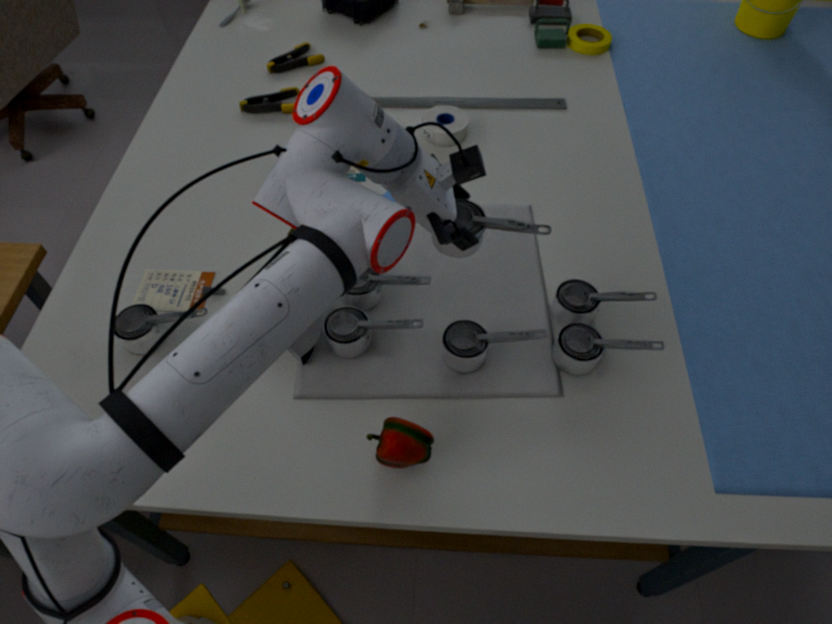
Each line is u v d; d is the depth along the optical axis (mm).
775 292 1120
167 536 1483
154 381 505
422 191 753
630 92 1500
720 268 1155
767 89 1514
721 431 952
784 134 1404
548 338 1058
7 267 1225
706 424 960
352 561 1631
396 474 913
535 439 946
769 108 1465
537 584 1595
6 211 2442
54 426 473
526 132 1403
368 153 695
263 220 1233
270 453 933
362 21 1680
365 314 1027
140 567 1619
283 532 1430
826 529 858
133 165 1338
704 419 965
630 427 958
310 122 648
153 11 3417
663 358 1035
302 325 579
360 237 611
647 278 1141
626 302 1107
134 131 2750
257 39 1652
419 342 1053
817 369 1020
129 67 3069
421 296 1114
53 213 2433
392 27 1687
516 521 870
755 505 881
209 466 920
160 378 506
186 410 502
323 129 653
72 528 465
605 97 1488
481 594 1581
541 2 1757
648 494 893
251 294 558
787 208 1254
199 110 1458
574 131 1406
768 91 1508
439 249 891
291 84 1521
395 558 1636
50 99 2700
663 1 1784
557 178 1308
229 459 927
